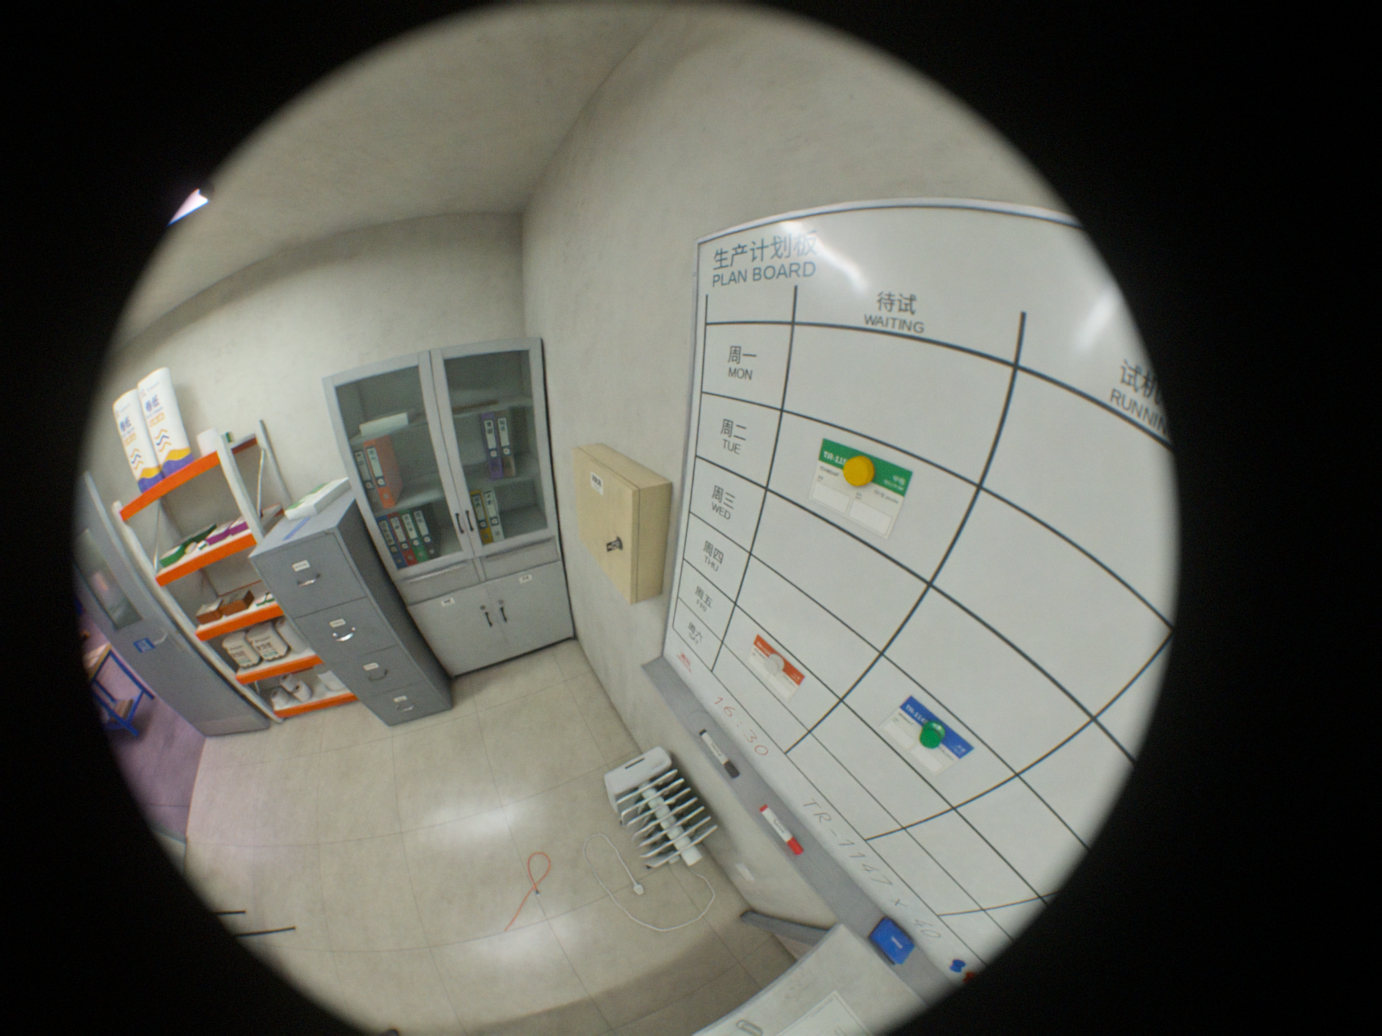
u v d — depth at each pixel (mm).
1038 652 104
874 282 165
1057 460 81
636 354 572
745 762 543
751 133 160
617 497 626
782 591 391
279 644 1048
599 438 853
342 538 857
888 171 91
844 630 309
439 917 576
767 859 559
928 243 103
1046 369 68
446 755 1296
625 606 1024
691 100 169
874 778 269
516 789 1202
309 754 1034
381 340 995
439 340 1146
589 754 1399
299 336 743
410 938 439
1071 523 77
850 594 295
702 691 660
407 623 1342
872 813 265
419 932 481
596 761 1367
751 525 417
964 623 175
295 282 591
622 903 763
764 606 430
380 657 1150
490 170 568
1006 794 99
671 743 991
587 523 851
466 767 1260
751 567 437
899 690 243
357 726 1302
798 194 179
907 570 227
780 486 353
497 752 1362
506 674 1805
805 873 317
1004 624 137
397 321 990
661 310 461
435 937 486
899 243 124
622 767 862
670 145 256
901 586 235
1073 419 60
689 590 609
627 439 710
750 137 165
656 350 513
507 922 635
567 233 655
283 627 1034
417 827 924
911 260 125
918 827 191
